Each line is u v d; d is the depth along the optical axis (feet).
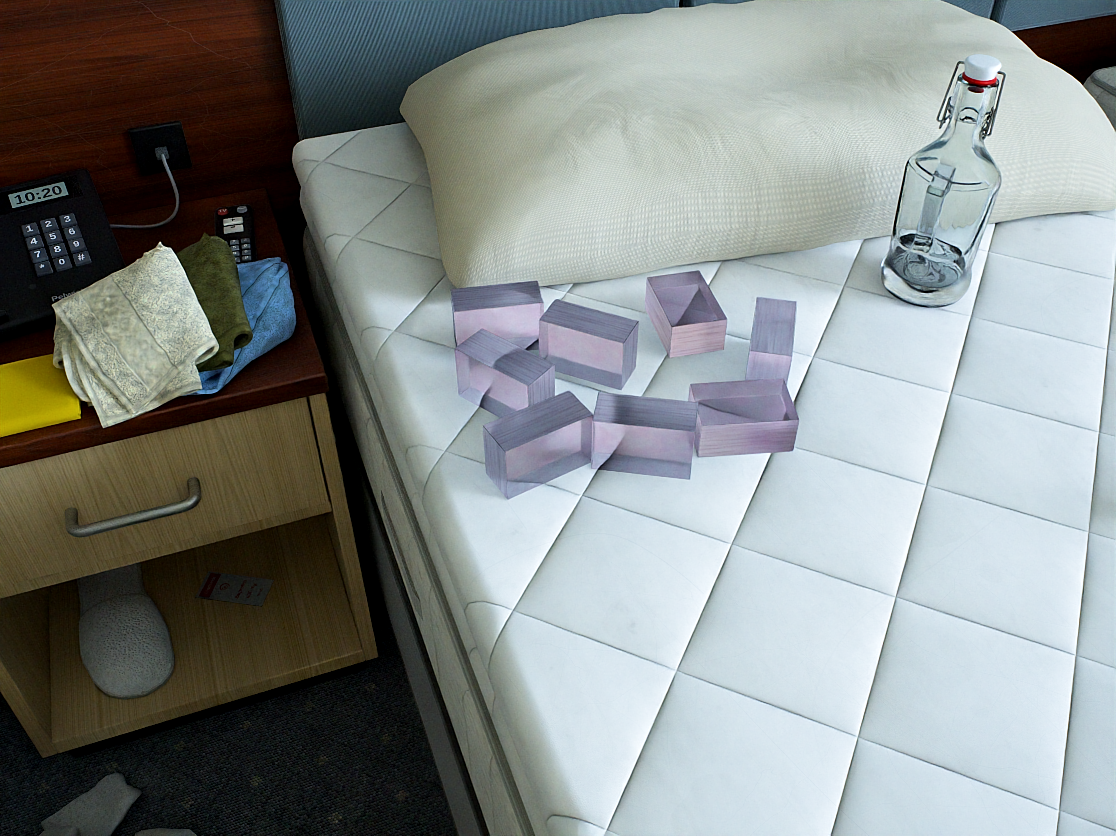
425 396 2.861
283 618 4.597
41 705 4.142
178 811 4.226
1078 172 3.375
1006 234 3.466
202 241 3.536
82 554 3.589
